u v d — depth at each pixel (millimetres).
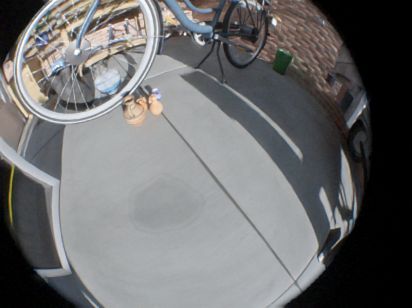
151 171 407
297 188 320
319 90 616
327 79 323
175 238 287
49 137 535
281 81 798
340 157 322
